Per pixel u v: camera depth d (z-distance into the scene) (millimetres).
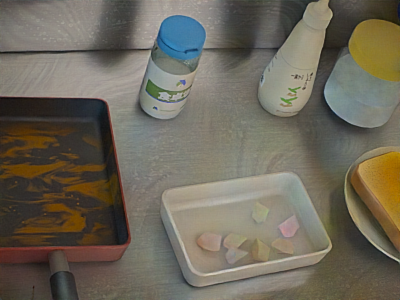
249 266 853
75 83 981
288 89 992
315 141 1018
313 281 898
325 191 976
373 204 933
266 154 987
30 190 875
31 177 885
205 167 954
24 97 908
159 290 847
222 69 1051
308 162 995
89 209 879
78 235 857
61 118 937
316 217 912
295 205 942
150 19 1002
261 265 859
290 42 967
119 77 1003
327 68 1099
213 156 966
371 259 934
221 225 908
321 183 981
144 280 850
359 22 1099
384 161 964
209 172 951
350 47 996
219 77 1042
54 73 982
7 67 970
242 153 979
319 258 895
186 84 941
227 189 919
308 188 972
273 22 1059
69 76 985
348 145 1027
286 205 945
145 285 847
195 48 902
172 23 911
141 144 951
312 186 975
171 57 973
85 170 907
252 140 995
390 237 921
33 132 920
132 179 920
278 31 1074
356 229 954
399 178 954
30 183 880
